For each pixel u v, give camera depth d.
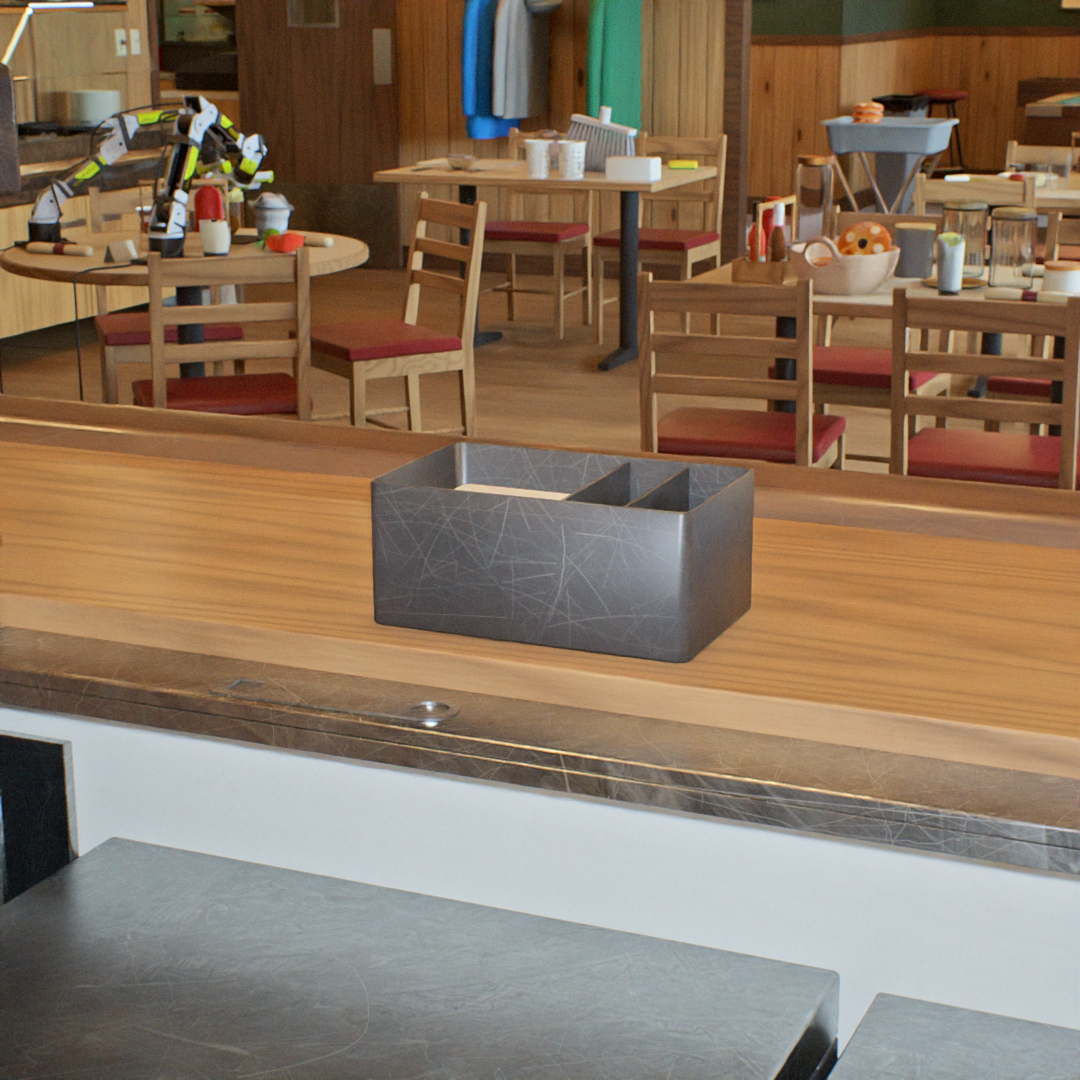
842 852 1.413
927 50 15.360
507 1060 1.313
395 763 1.325
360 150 11.084
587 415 7.468
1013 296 4.977
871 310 4.977
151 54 10.310
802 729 1.326
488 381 8.106
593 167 8.416
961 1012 1.393
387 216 11.119
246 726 1.365
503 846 1.521
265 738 1.361
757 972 1.428
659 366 8.406
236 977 1.424
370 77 10.960
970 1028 1.372
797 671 1.378
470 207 6.333
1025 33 15.224
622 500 1.519
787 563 1.633
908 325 4.531
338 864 1.585
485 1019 1.365
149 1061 1.314
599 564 1.398
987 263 7.834
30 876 1.694
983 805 1.220
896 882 1.402
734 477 1.496
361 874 1.578
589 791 1.273
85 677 1.412
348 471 1.926
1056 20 15.123
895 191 13.412
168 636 1.510
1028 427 7.238
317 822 1.583
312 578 1.597
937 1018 1.385
